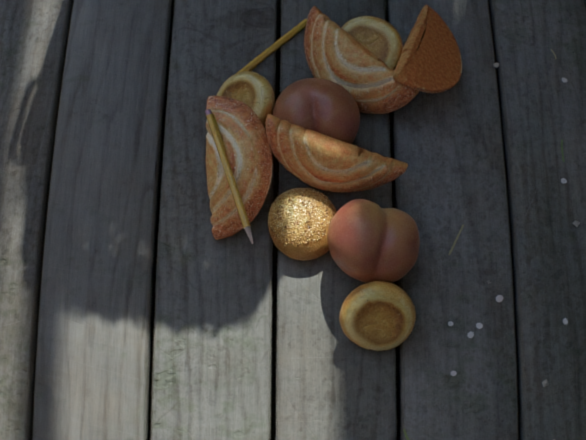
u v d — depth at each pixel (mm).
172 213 843
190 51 896
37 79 889
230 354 802
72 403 788
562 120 870
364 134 866
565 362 795
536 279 820
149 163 859
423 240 833
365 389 791
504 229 835
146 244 834
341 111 796
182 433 780
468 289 818
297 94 802
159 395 791
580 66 889
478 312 811
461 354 799
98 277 824
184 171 856
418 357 799
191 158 860
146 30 904
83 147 865
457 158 857
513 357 798
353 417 784
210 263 828
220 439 779
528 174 852
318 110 797
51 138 875
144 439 781
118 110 876
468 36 899
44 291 820
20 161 861
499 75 896
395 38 845
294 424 782
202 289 821
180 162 859
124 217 842
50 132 873
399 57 850
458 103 875
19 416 784
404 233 758
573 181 850
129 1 916
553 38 899
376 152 860
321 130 799
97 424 782
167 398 790
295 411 786
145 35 902
